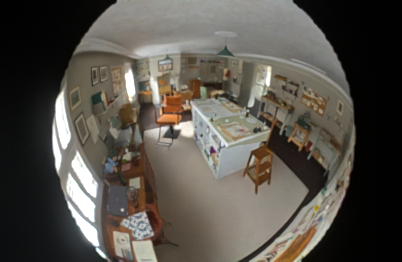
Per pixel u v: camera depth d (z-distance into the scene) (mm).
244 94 4821
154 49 2970
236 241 1172
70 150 462
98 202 745
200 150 2781
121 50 1498
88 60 693
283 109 3080
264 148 1868
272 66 3493
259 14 563
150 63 4287
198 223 1439
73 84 471
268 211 1497
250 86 4681
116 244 482
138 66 4349
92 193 689
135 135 2119
